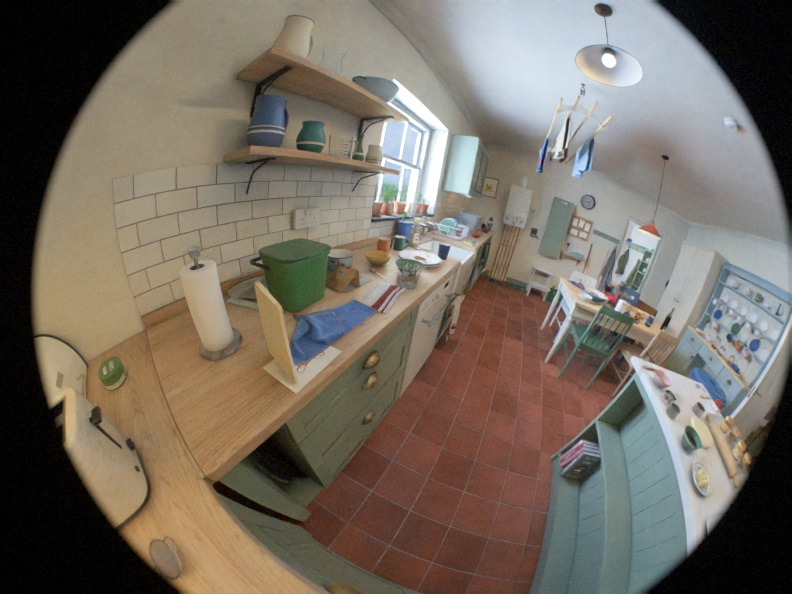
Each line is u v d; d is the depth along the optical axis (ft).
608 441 2.225
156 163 0.905
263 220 2.430
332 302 2.553
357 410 2.615
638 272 11.454
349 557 1.571
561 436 3.974
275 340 1.371
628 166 5.759
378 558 1.640
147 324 1.231
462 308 9.330
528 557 1.532
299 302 2.193
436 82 4.567
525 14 1.385
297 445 1.535
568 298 6.505
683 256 6.091
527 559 1.499
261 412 1.125
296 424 1.442
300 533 1.405
